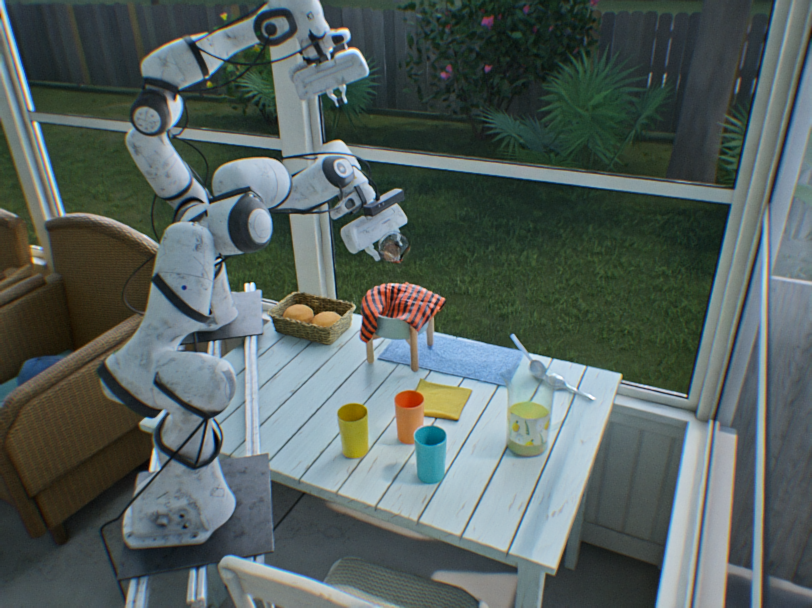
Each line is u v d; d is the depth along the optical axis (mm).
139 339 1197
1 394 2441
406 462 1568
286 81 1941
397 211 1792
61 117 2489
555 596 2076
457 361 1917
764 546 657
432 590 1499
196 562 1274
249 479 1469
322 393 1804
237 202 1290
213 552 1294
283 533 2326
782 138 1427
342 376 1872
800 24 1346
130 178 6111
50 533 2348
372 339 1884
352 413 1587
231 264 4314
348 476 1526
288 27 1654
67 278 2691
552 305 3766
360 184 1705
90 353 2185
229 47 1770
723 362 1737
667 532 2097
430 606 1456
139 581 1251
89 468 2294
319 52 1696
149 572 1255
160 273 1212
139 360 1191
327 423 1691
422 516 1411
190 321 1216
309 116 1997
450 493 1467
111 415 2297
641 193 1683
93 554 2262
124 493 2513
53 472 2151
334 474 1528
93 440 2257
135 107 1688
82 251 2568
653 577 2128
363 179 1718
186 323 1214
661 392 1913
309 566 2200
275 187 1410
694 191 1624
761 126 1490
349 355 1966
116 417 2318
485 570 2169
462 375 1855
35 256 2955
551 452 1577
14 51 2494
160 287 1203
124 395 1188
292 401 1776
